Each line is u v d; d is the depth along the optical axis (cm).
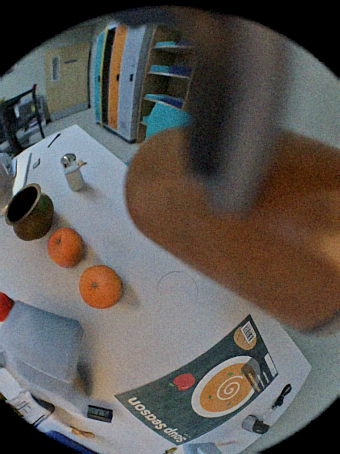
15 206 15.3
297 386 12.2
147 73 74.5
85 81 148.0
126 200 7.6
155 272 22.4
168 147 5.3
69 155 19.0
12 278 15.1
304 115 43.0
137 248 23.5
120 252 22.6
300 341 30.2
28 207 19.4
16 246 17.8
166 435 7.3
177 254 6.7
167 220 5.7
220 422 9.4
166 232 6.1
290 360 17.0
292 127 58.3
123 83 87.1
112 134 164.5
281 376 15.0
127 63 62.8
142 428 8.1
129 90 91.4
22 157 26.5
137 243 23.9
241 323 20.4
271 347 18.8
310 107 33.9
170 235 6.0
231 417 9.9
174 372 15.3
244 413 10.4
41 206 16.9
